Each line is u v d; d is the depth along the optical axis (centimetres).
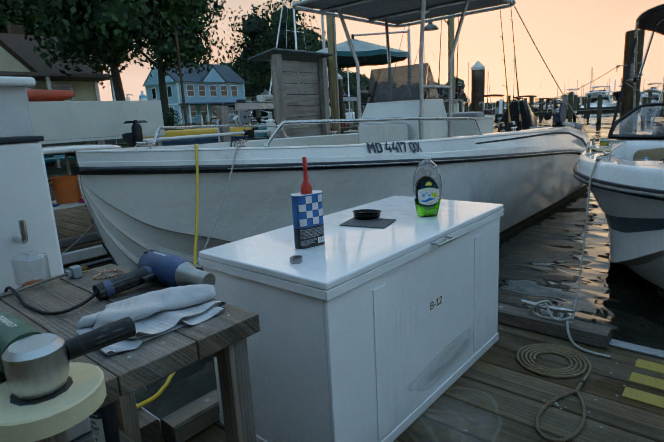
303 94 635.3
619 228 291.6
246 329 91.0
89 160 264.5
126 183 267.4
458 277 171.8
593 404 160.1
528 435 146.9
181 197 274.8
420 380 157.3
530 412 157.8
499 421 154.1
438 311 162.4
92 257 419.3
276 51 579.2
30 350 60.5
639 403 159.4
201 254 146.7
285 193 292.4
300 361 127.5
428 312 157.0
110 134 437.7
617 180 245.2
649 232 250.6
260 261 133.9
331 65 665.7
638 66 751.6
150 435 151.5
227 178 276.0
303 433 132.6
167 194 272.2
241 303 139.9
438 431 150.8
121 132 445.3
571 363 184.4
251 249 146.7
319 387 124.5
